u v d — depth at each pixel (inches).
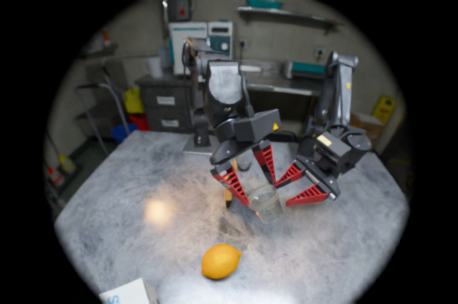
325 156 13.68
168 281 14.67
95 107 75.29
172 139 33.17
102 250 16.18
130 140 32.46
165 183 24.20
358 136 13.59
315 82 56.48
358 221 20.18
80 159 71.36
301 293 14.17
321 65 53.50
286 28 55.64
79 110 70.44
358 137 13.52
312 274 15.49
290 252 17.30
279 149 31.95
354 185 25.23
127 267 15.23
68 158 62.39
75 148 70.83
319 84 54.69
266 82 51.16
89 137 74.97
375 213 21.07
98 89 75.23
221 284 14.79
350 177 26.64
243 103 76.76
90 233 17.46
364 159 30.75
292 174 15.60
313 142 27.45
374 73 60.66
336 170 14.47
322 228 19.51
